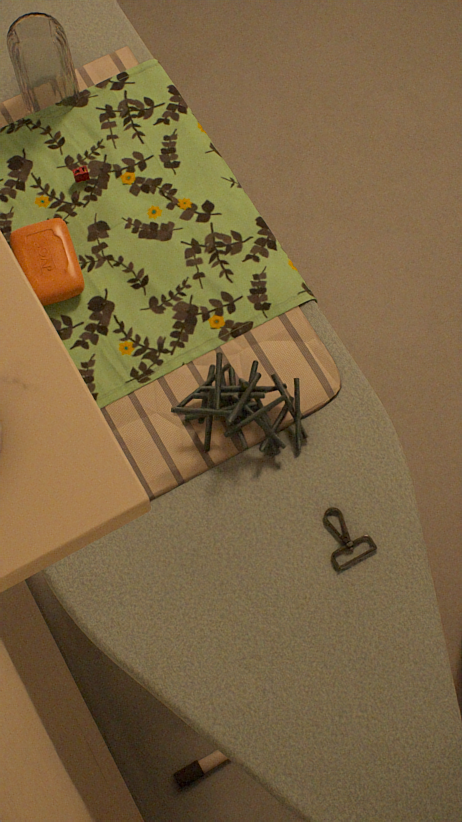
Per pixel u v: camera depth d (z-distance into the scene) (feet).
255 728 3.140
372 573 3.304
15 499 1.757
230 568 3.315
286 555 3.328
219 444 3.459
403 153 7.265
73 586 3.301
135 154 3.865
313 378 3.538
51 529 1.737
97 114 3.931
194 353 3.573
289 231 7.053
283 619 3.256
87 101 3.953
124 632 3.247
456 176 7.193
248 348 3.580
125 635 3.244
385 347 6.737
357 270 6.941
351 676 3.191
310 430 3.479
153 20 7.707
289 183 7.189
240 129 7.353
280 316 3.624
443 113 7.381
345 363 3.565
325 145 7.297
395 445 3.458
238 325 3.609
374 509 3.379
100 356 3.574
